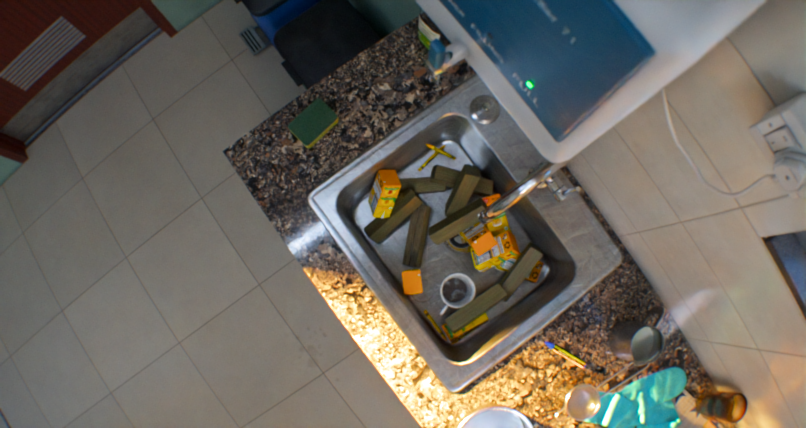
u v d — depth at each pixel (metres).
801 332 0.703
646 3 0.327
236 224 2.127
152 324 2.076
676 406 1.164
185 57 2.226
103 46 2.073
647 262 1.152
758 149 0.600
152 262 2.110
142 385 2.042
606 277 1.213
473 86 1.274
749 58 0.523
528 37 0.485
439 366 1.190
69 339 2.068
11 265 2.114
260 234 2.121
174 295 2.092
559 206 1.234
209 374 2.048
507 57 0.557
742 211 0.710
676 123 0.745
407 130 1.262
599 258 1.217
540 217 1.249
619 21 0.348
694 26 0.319
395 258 1.395
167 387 2.041
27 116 2.055
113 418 2.022
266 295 2.089
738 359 0.975
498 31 0.533
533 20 0.455
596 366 1.185
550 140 0.617
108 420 2.020
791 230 0.617
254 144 1.265
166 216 2.135
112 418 2.022
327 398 2.033
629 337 1.096
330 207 1.241
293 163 1.258
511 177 1.256
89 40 1.976
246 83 2.204
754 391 0.972
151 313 2.082
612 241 1.220
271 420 2.022
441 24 0.678
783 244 0.670
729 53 0.550
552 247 1.298
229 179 2.151
